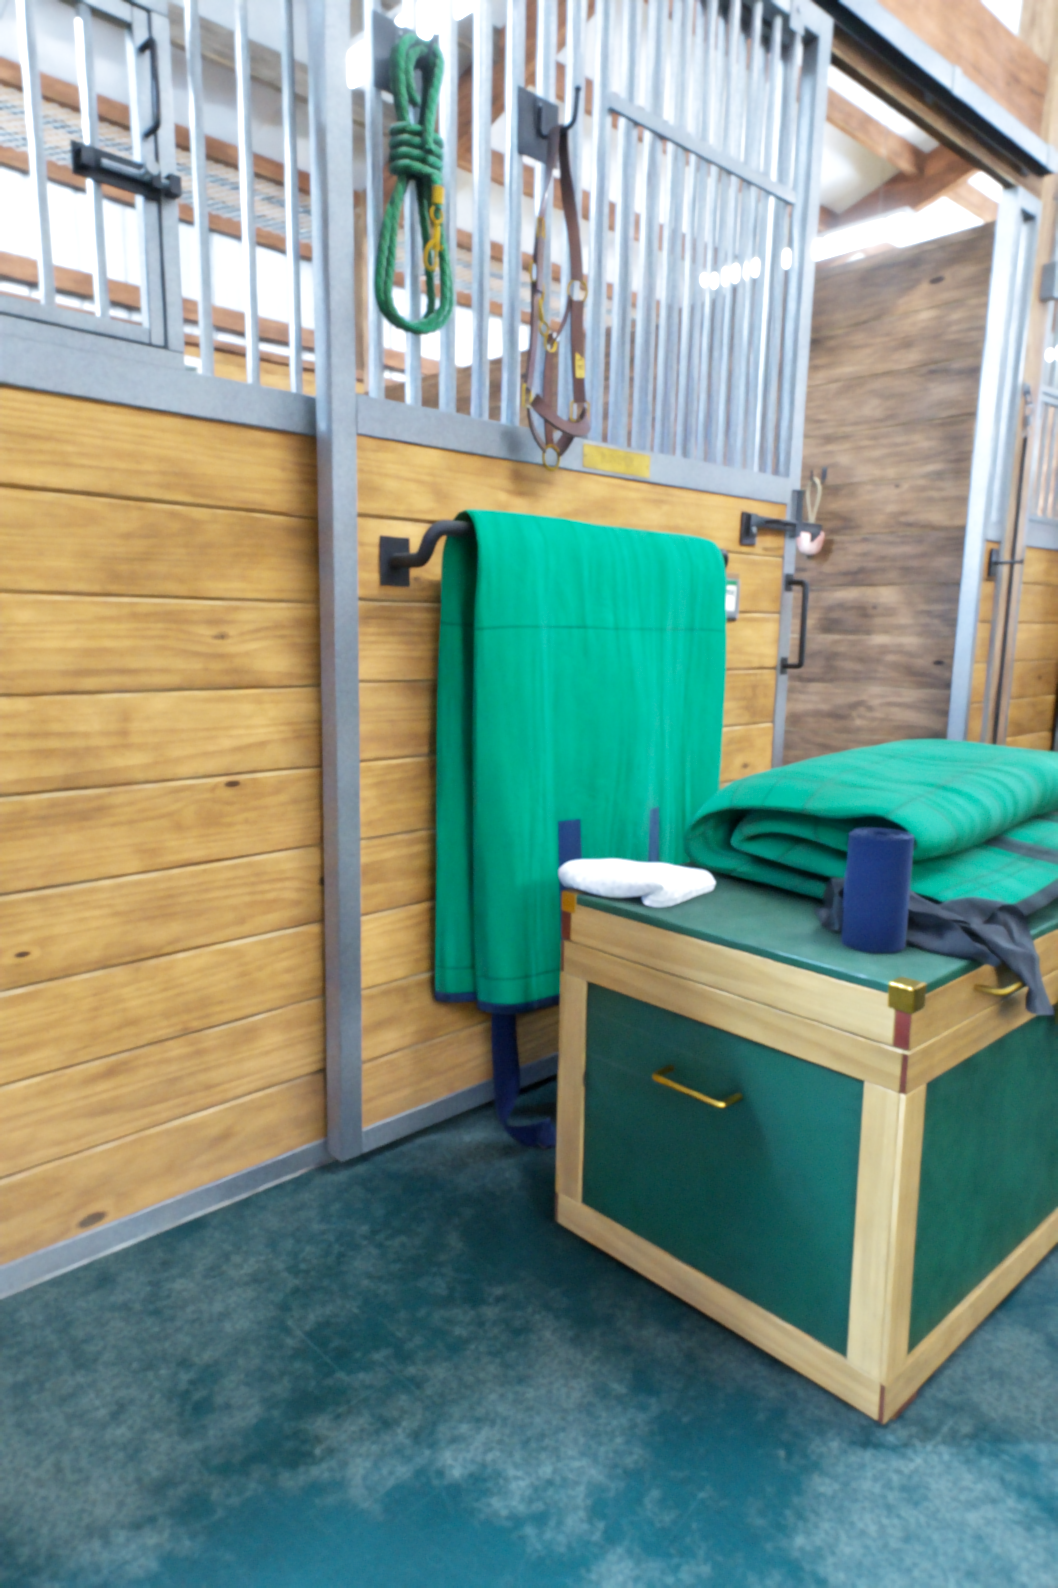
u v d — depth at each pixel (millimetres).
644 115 1946
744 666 2407
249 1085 1709
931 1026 1174
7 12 4364
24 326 1337
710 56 2068
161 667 1511
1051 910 1461
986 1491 1169
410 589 1718
